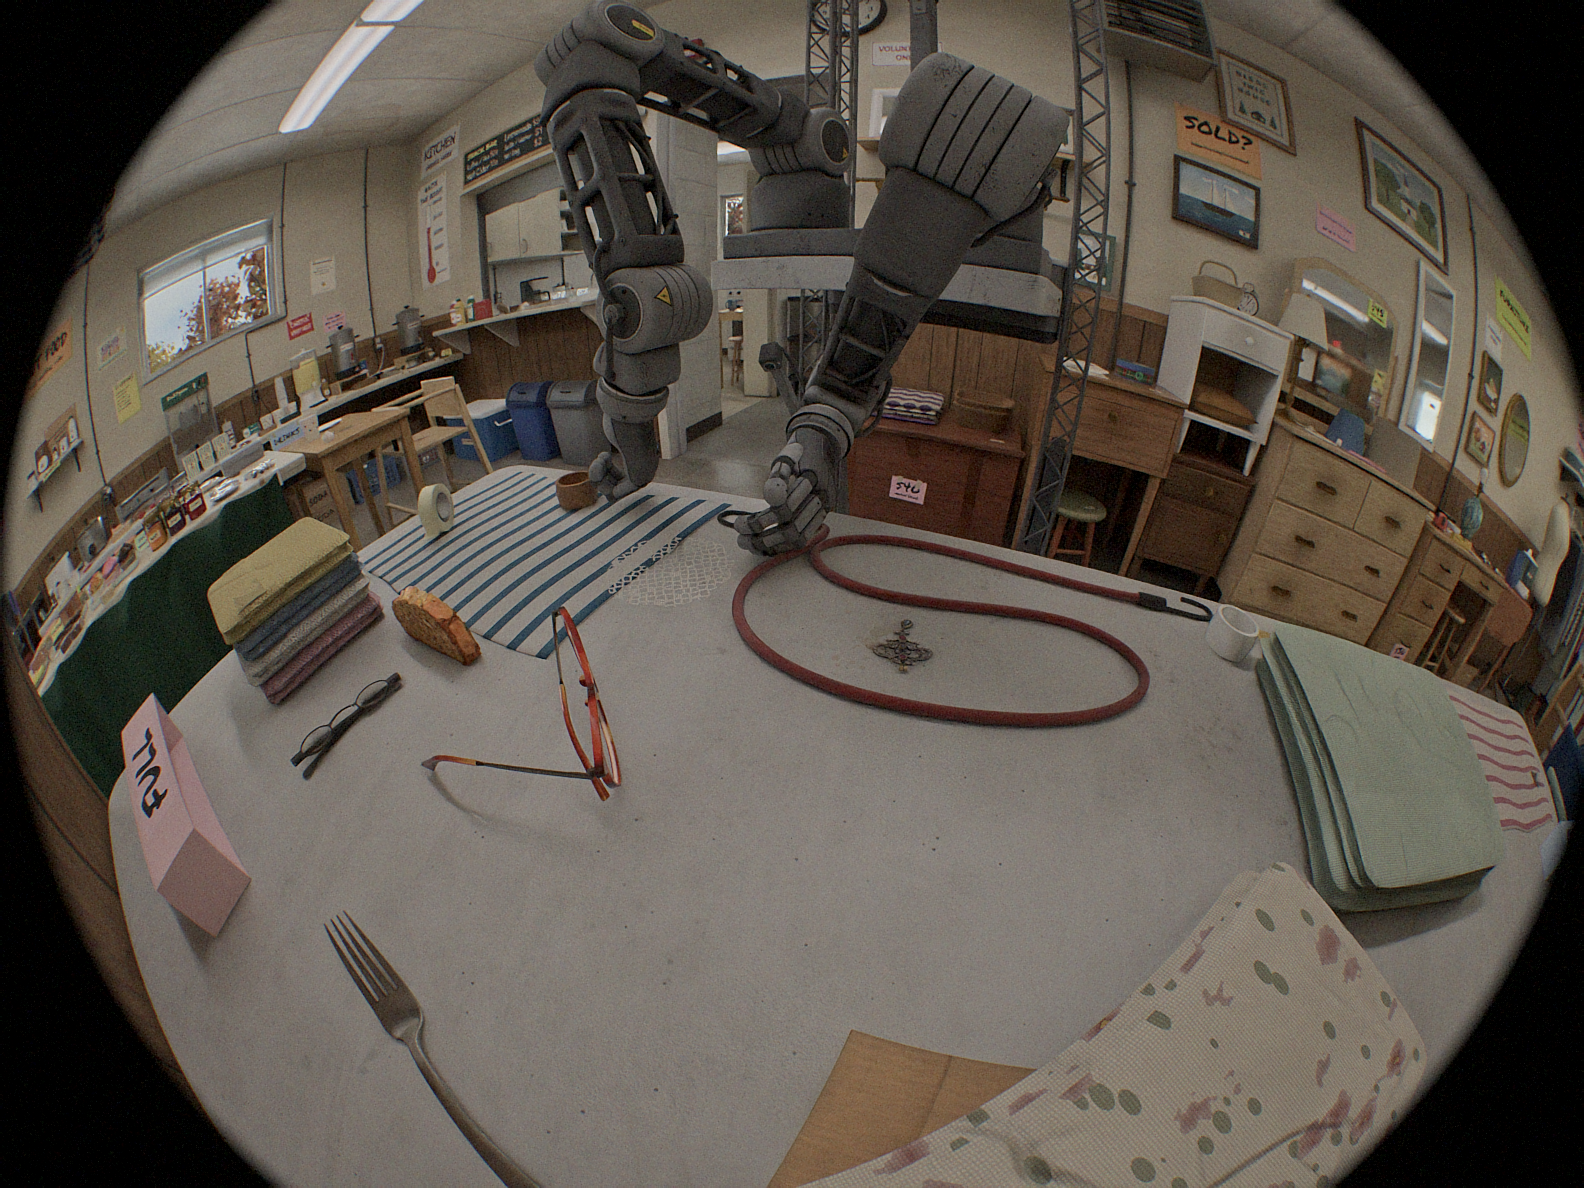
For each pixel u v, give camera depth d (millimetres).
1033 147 174
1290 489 1147
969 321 762
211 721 206
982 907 187
